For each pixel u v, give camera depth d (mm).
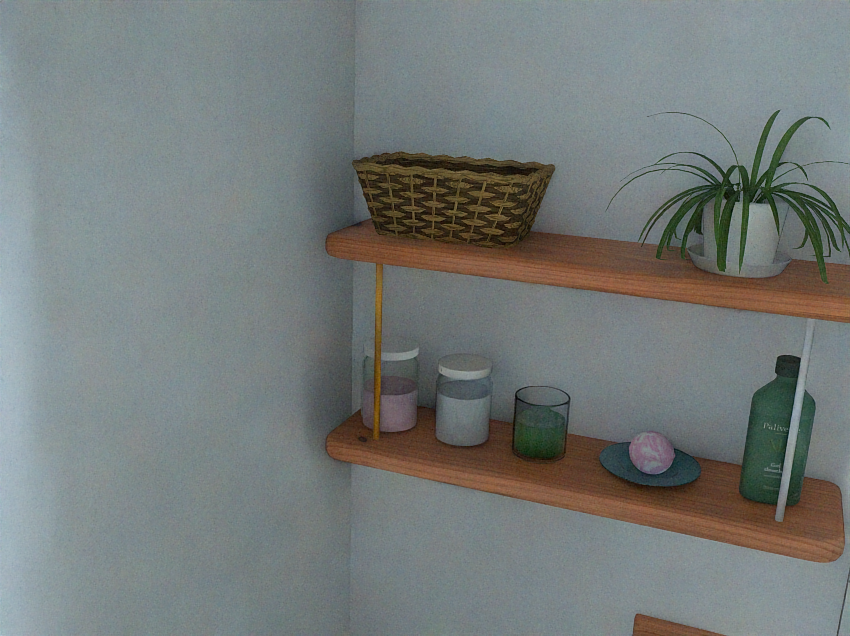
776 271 1114
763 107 1197
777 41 1170
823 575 1332
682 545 1402
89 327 931
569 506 1235
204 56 1045
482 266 1190
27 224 835
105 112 909
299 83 1251
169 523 1110
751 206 1087
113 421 986
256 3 1128
